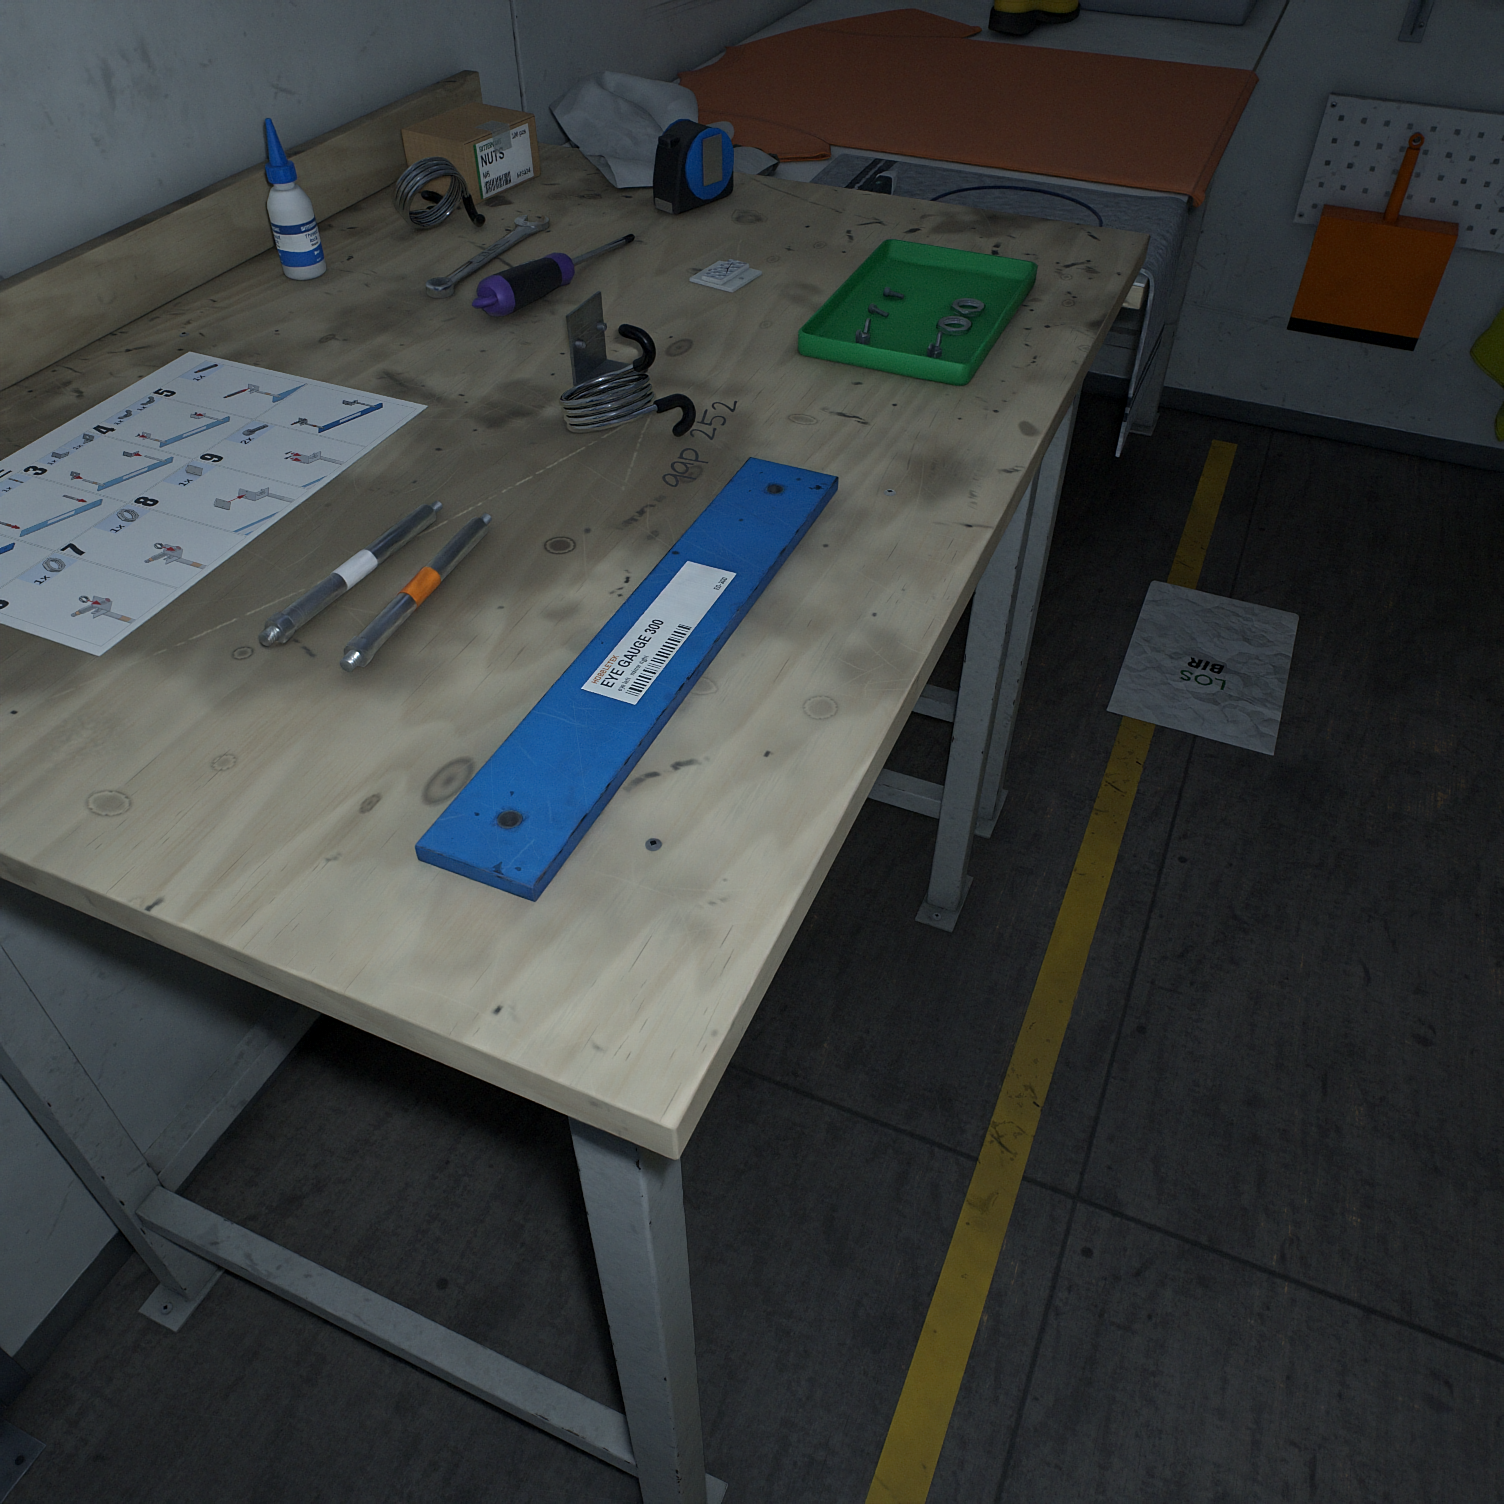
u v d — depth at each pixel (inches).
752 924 19.97
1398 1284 49.37
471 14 48.36
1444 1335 47.89
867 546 27.99
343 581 26.36
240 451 31.09
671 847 21.21
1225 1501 43.68
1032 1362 47.19
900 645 25.33
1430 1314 48.49
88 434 31.74
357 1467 44.48
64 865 20.89
